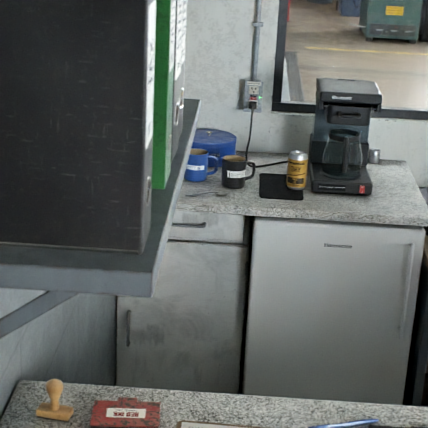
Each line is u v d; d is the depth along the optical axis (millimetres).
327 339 3144
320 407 1789
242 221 3106
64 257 1025
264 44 3402
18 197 1026
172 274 3182
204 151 3194
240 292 3194
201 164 3147
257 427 1709
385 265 3041
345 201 3056
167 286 3198
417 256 3025
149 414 1707
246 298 3757
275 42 3398
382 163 3474
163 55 1189
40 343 2035
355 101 3003
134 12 950
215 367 3299
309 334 3140
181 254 3154
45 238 1041
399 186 3230
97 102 984
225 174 3108
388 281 3060
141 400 1781
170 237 3156
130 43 961
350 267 3049
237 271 3167
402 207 3029
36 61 972
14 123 997
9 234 1042
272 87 3455
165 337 3266
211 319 3234
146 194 1041
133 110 985
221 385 3323
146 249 1057
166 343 3274
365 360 3165
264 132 3516
